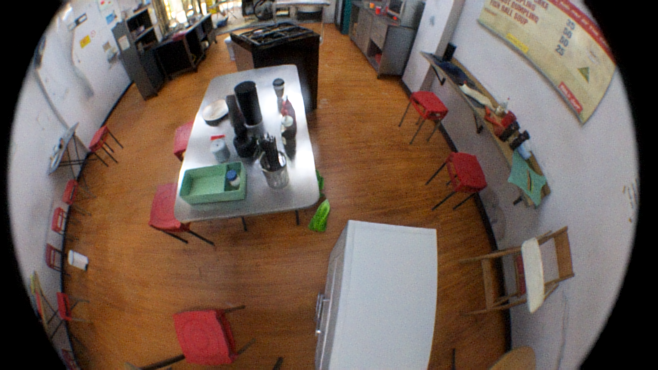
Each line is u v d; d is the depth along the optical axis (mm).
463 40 1271
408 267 589
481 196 1507
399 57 2134
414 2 1457
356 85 2343
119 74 2092
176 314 649
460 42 1321
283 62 1329
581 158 417
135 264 1094
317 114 2010
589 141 321
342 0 2652
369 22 2145
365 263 595
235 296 1129
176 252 1223
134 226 1262
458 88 1216
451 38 1417
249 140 751
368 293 547
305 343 1006
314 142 1814
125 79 2333
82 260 831
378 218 1478
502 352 784
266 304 1125
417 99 1559
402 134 1945
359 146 1820
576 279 340
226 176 681
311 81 1676
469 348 901
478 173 1180
